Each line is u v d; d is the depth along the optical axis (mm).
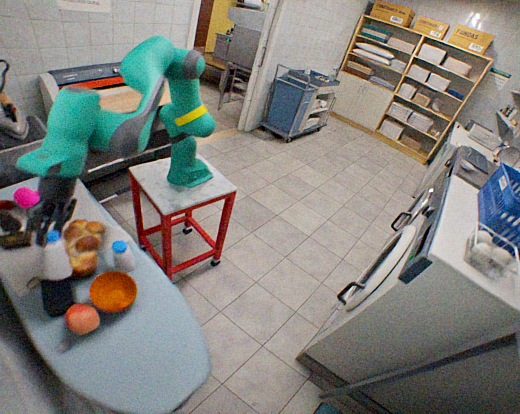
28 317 520
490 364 667
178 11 1673
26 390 424
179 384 508
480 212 882
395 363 937
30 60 1206
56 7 1144
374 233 2443
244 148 3100
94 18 1308
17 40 1114
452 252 682
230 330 1475
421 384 895
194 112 977
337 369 1220
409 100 3748
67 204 518
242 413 1113
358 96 4212
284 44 2818
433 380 845
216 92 4406
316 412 1143
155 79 580
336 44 3626
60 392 558
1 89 739
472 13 2958
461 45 2943
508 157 2586
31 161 371
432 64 3576
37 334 499
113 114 501
